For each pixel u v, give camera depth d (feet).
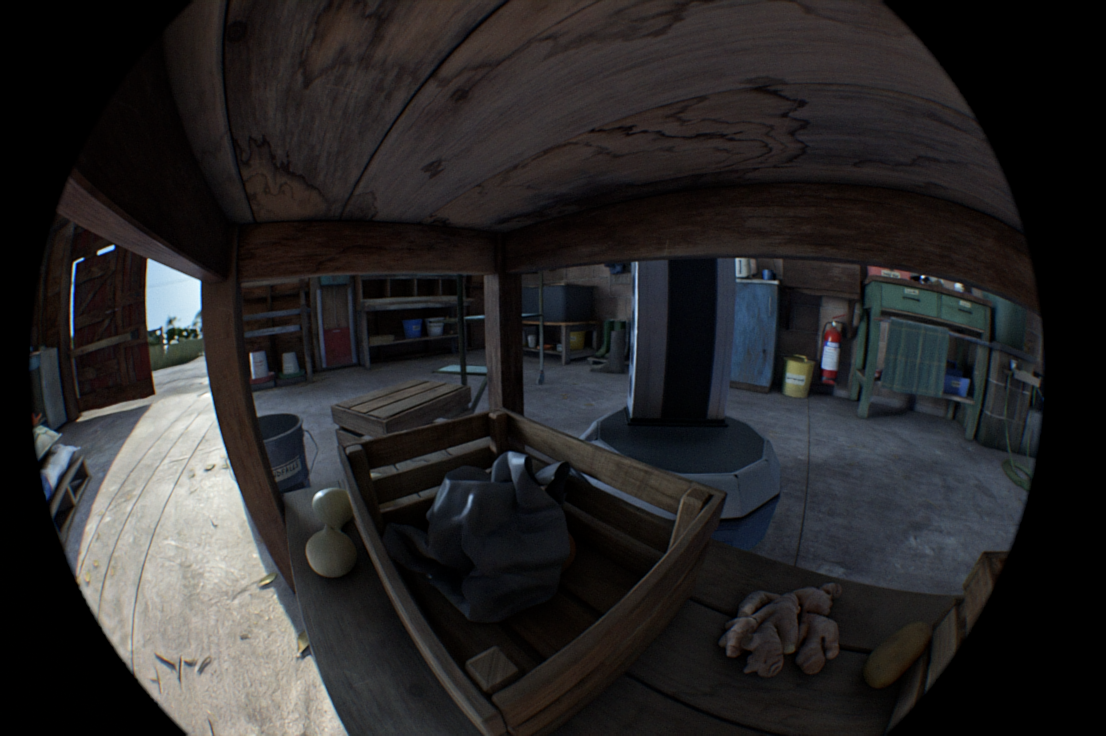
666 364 2.424
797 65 0.262
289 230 1.261
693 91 0.505
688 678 0.579
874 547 1.269
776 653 0.484
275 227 1.198
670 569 0.566
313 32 0.219
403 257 1.779
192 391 6.064
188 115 0.205
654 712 0.480
